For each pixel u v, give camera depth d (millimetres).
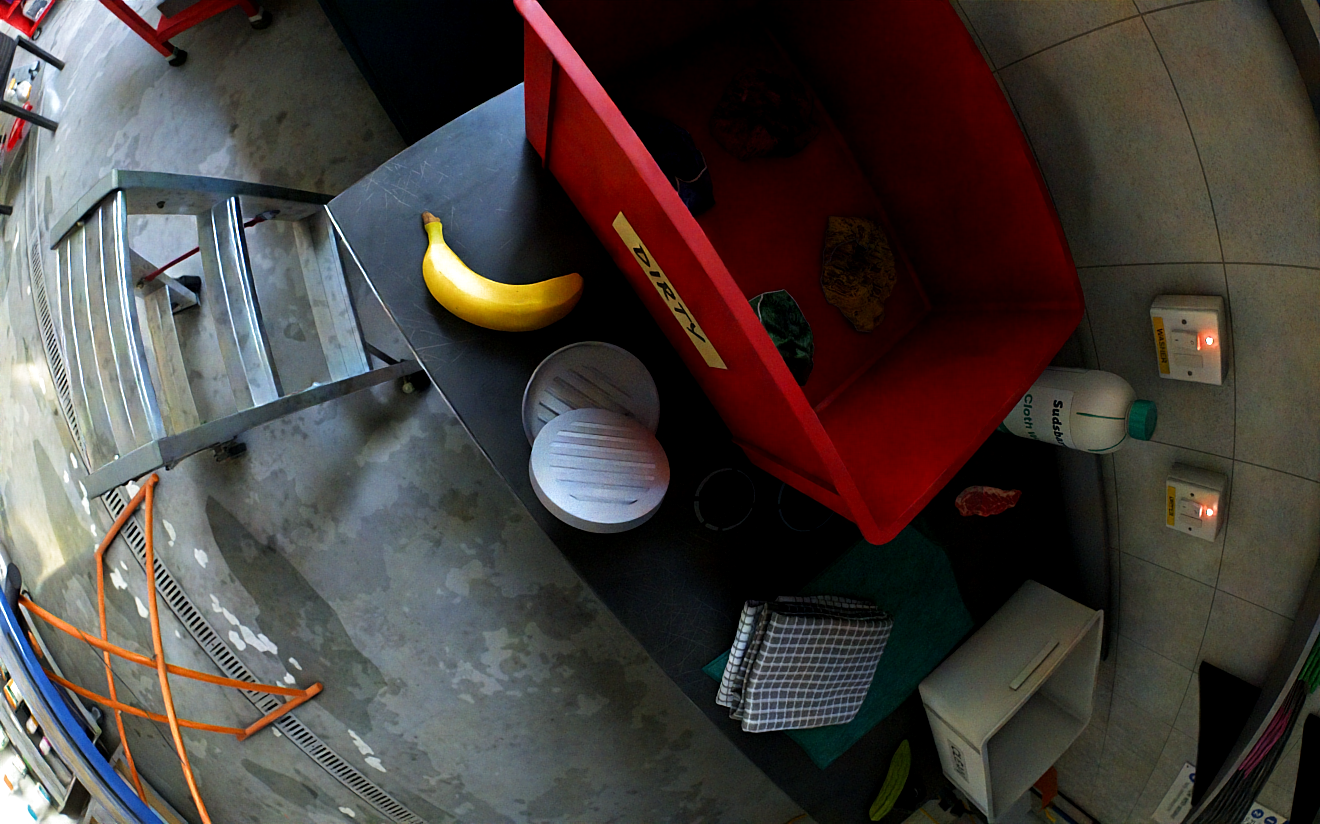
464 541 1288
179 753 566
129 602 962
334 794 1245
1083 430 384
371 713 1262
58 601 799
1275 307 223
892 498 316
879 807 619
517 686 1384
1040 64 348
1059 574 692
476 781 1389
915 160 398
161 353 752
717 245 441
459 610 1306
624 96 398
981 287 428
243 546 1101
